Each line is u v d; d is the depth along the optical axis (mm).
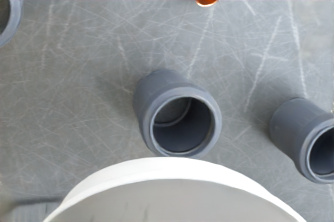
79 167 325
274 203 99
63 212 97
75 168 325
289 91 344
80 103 312
